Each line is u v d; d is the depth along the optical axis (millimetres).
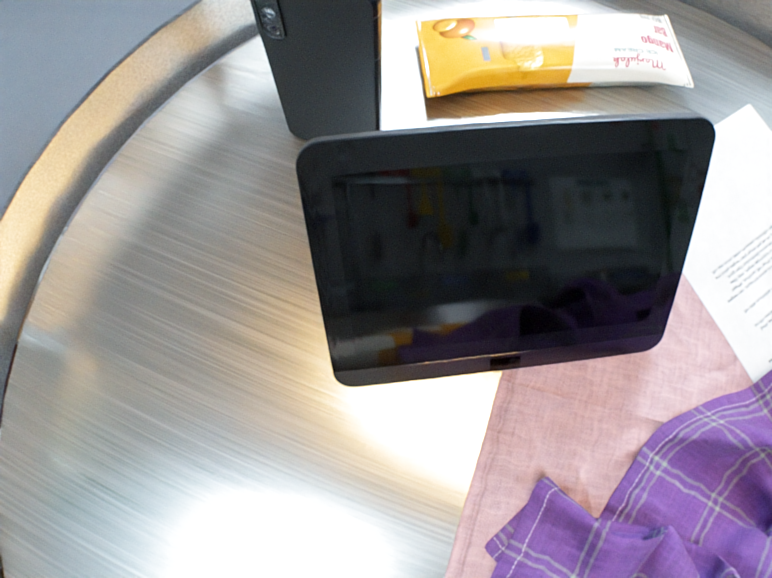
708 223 351
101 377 329
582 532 281
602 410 323
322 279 275
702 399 324
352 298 284
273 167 362
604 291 294
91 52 1315
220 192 358
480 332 305
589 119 235
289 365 331
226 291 342
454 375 324
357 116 307
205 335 336
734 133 370
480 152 240
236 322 338
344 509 312
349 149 235
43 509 309
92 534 307
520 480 314
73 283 344
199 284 343
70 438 320
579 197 257
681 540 286
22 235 325
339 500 313
